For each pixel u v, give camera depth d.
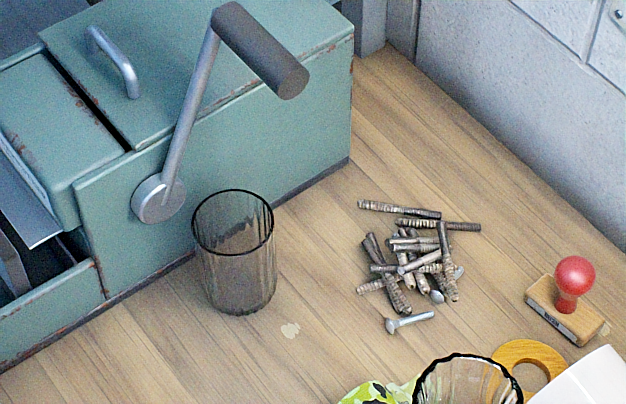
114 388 0.922
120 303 0.970
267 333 0.952
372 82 1.120
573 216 1.022
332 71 0.937
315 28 0.913
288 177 1.004
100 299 0.946
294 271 0.989
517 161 1.060
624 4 0.862
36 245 0.886
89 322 0.959
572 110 0.992
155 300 0.972
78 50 0.900
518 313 0.962
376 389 0.861
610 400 0.807
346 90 0.970
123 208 0.882
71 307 0.927
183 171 0.899
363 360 0.936
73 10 1.551
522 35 0.998
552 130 1.033
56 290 0.898
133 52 0.898
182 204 0.900
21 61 0.911
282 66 0.735
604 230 1.045
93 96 0.871
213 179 0.933
